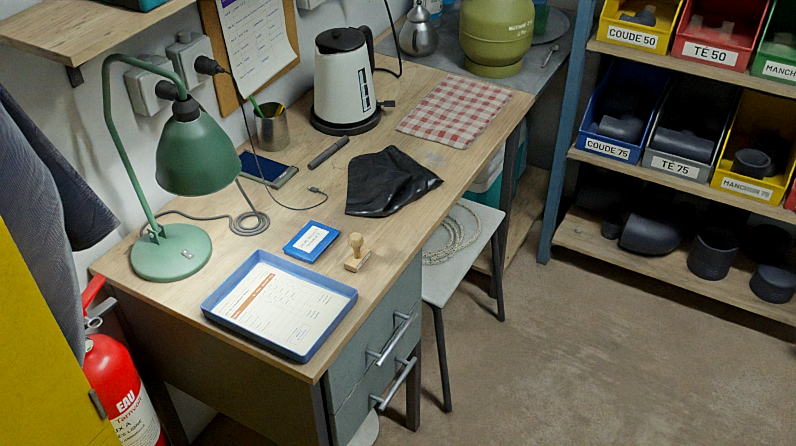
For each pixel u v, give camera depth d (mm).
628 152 2009
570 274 2373
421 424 1942
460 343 2156
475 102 1777
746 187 1886
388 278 1323
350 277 1326
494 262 2043
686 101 2174
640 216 2201
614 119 2042
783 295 2059
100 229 949
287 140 1646
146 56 1293
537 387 2029
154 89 1308
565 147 2073
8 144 762
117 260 1370
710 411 1957
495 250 2011
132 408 1355
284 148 1648
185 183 1089
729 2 1935
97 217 939
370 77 1655
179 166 1077
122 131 1330
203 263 1347
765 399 1983
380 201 1455
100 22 1024
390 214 1463
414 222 1443
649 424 1929
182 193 1100
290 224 1444
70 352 826
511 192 1999
